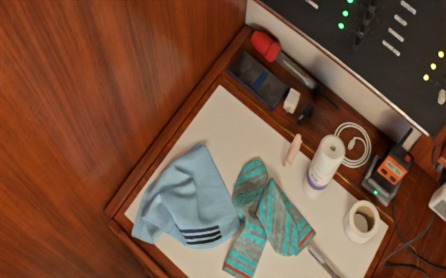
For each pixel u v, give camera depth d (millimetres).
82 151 781
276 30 1136
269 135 1080
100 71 705
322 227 1000
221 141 1068
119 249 1240
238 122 1089
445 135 697
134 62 790
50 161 699
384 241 994
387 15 616
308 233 985
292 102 1083
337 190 1035
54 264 899
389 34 638
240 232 987
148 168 1036
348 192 1035
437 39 576
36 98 587
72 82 649
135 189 1013
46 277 892
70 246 931
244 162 1051
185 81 1051
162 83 943
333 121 1105
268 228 972
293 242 967
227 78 1135
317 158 880
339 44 735
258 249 965
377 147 1085
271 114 1103
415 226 1011
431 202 748
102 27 647
